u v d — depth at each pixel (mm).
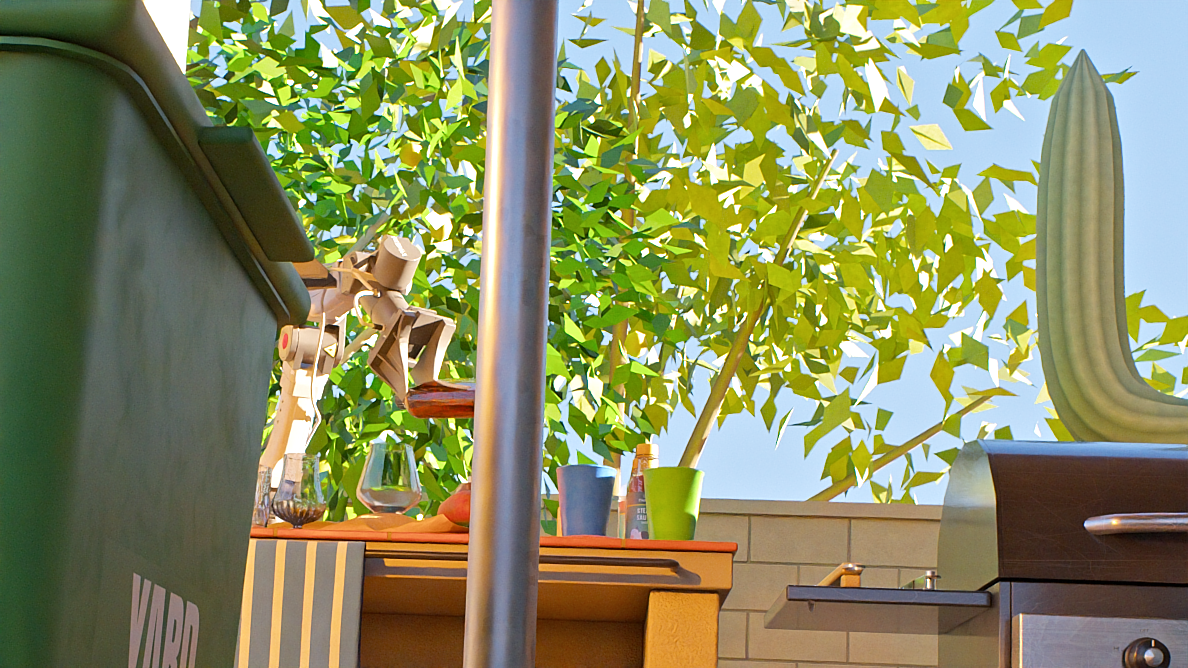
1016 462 2298
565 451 4511
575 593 2421
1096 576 2209
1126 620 2159
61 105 774
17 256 765
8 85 770
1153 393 5645
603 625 2743
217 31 3658
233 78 4419
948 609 2305
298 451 2932
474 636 1192
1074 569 2215
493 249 1228
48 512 770
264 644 2307
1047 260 5777
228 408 1062
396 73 4334
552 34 1253
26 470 763
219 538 1068
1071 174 5760
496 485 1199
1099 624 2163
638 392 4739
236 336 1067
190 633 1016
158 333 897
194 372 975
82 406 788
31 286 766
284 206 986
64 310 774
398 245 2562
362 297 2606
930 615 2378
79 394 784
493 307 1221
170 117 857
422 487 6185
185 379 957
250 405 1121
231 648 1126
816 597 2297
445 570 2343
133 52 784
